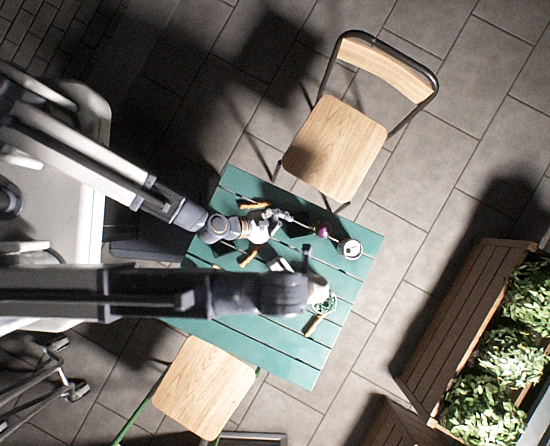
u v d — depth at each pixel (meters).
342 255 1.014
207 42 1.827
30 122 0.588
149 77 1.836
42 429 1.859
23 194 0.734
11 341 1.861
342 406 1.817
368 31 1.805
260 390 1.828
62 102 0.669
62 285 0.517
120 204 1.354
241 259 1.105
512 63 1.786
